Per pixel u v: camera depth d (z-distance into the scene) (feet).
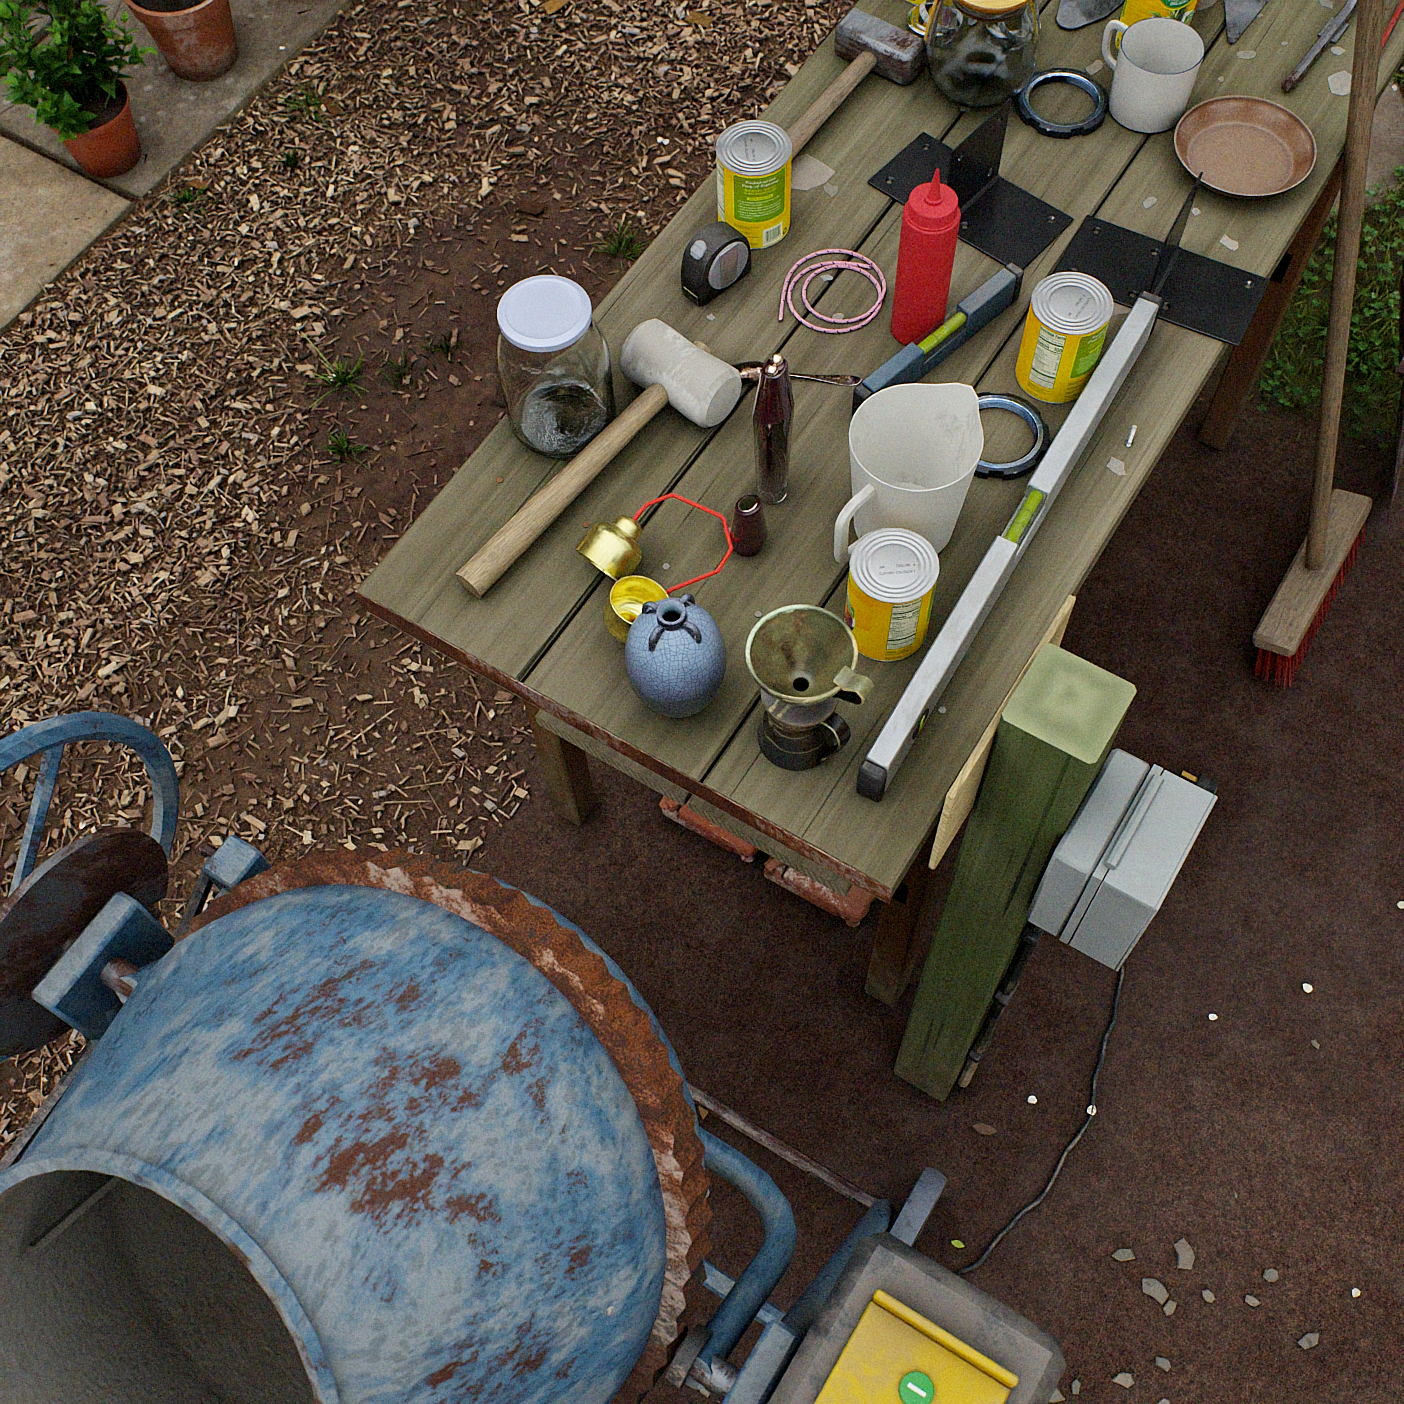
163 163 9.145
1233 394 7.698
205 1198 2.765
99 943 3.878
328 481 8.090
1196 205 5.397
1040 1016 6.720
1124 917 4.035
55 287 8.773
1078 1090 6.574
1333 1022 6.684
